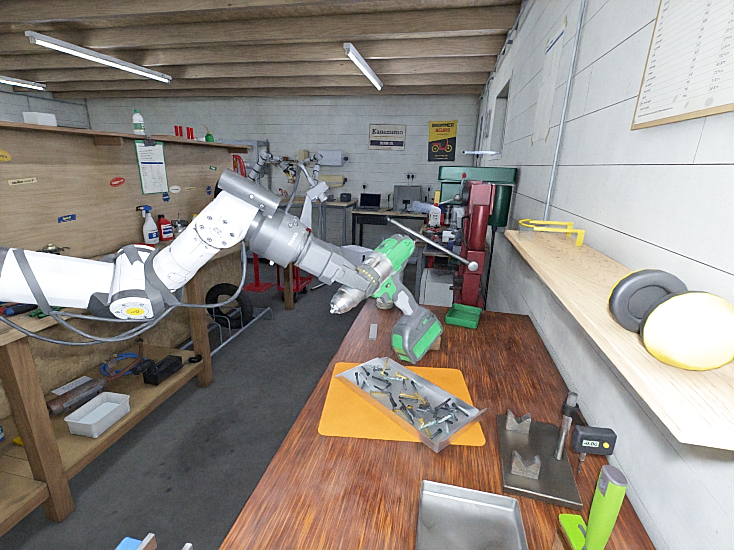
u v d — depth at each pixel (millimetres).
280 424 2141
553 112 1439
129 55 3810
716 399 315
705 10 562
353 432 824
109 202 2281
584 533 511
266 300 4039
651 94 693
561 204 1239
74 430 1706
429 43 3189
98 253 2239
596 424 845
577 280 641
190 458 1880
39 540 1460
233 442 1995
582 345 962
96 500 1637
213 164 3262
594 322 466
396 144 5787
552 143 1413
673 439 581
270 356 2884
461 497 665
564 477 703
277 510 637
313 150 6102
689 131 610
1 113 5510
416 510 645
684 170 614
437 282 3139
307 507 644
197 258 634
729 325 322
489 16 2537
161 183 2390
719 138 541
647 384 336
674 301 344
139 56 3790
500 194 2045
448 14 2586
